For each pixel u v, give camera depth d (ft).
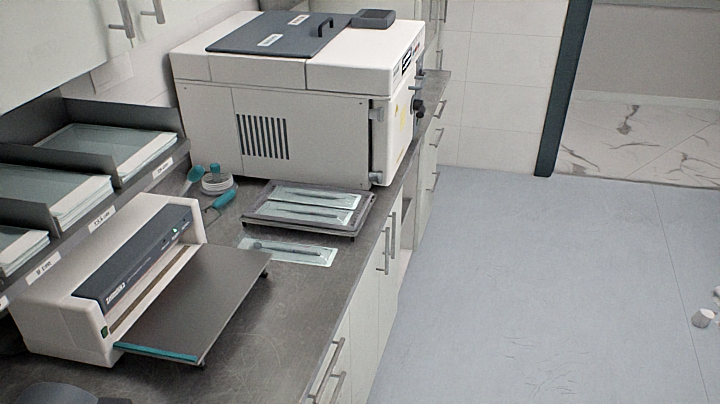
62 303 3.432
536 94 10.517
